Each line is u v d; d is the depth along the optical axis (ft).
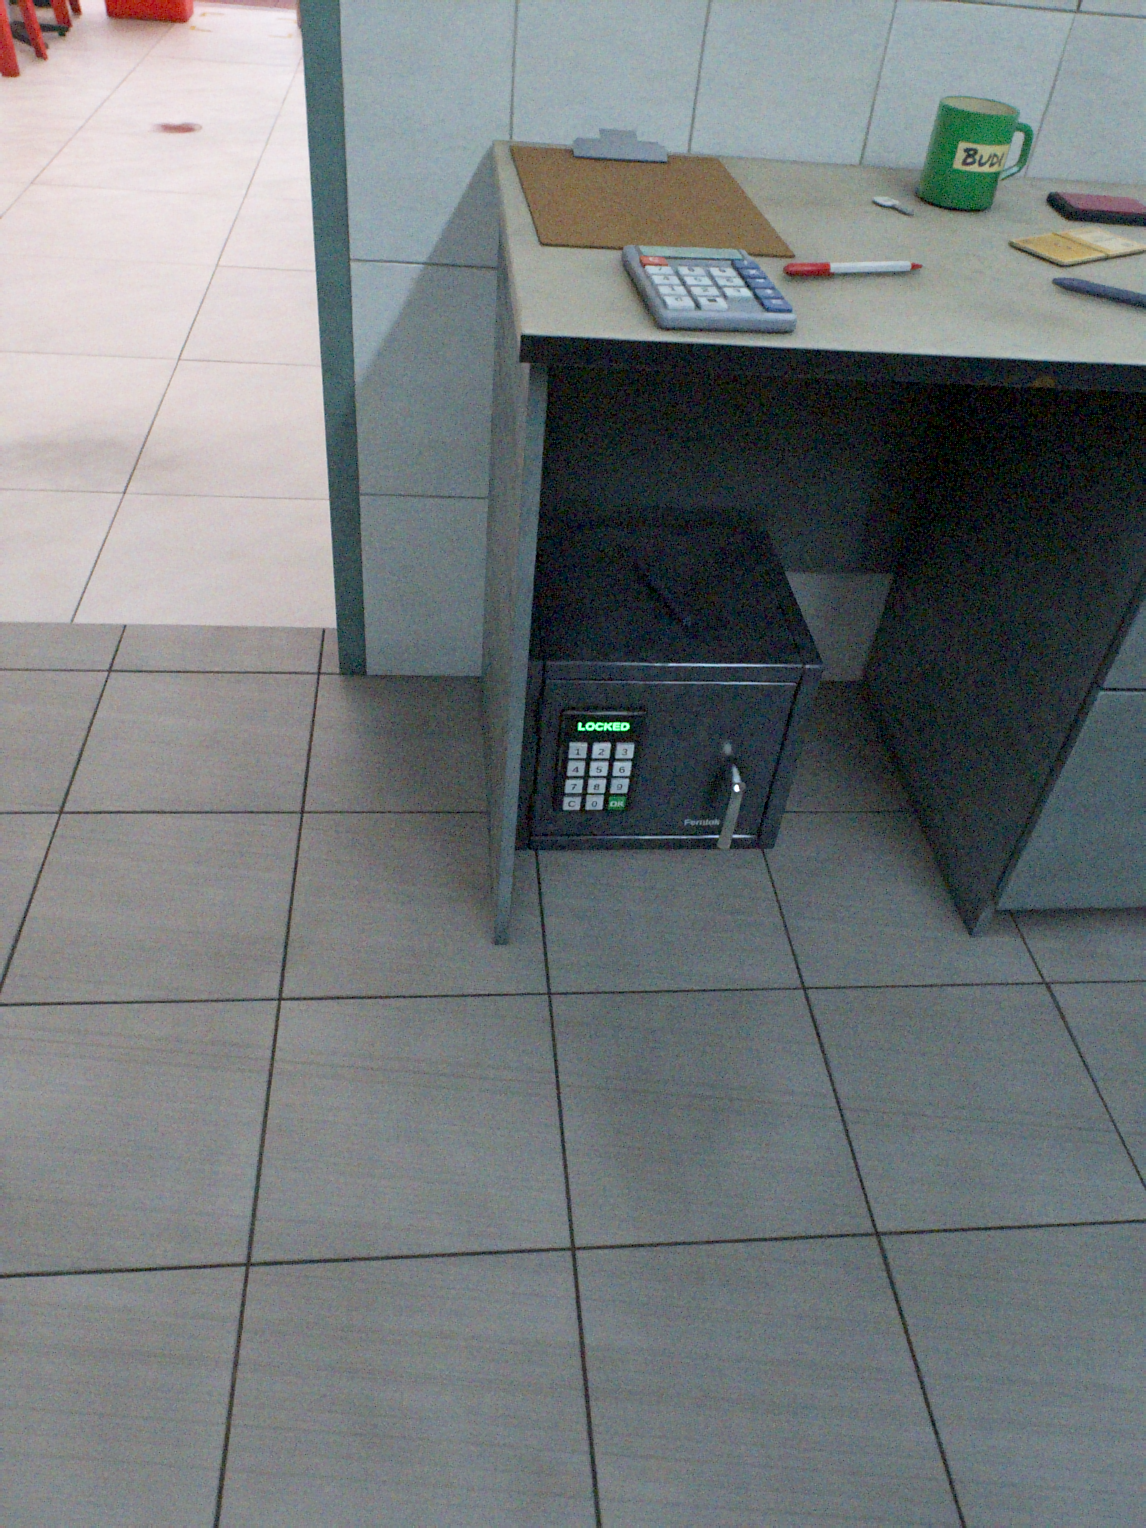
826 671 5.957
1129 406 3.670
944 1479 3.209
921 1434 3.292
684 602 4.635
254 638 5.866
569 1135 3.911
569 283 3.098
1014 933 4.780
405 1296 3.460
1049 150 4.393
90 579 6.140
